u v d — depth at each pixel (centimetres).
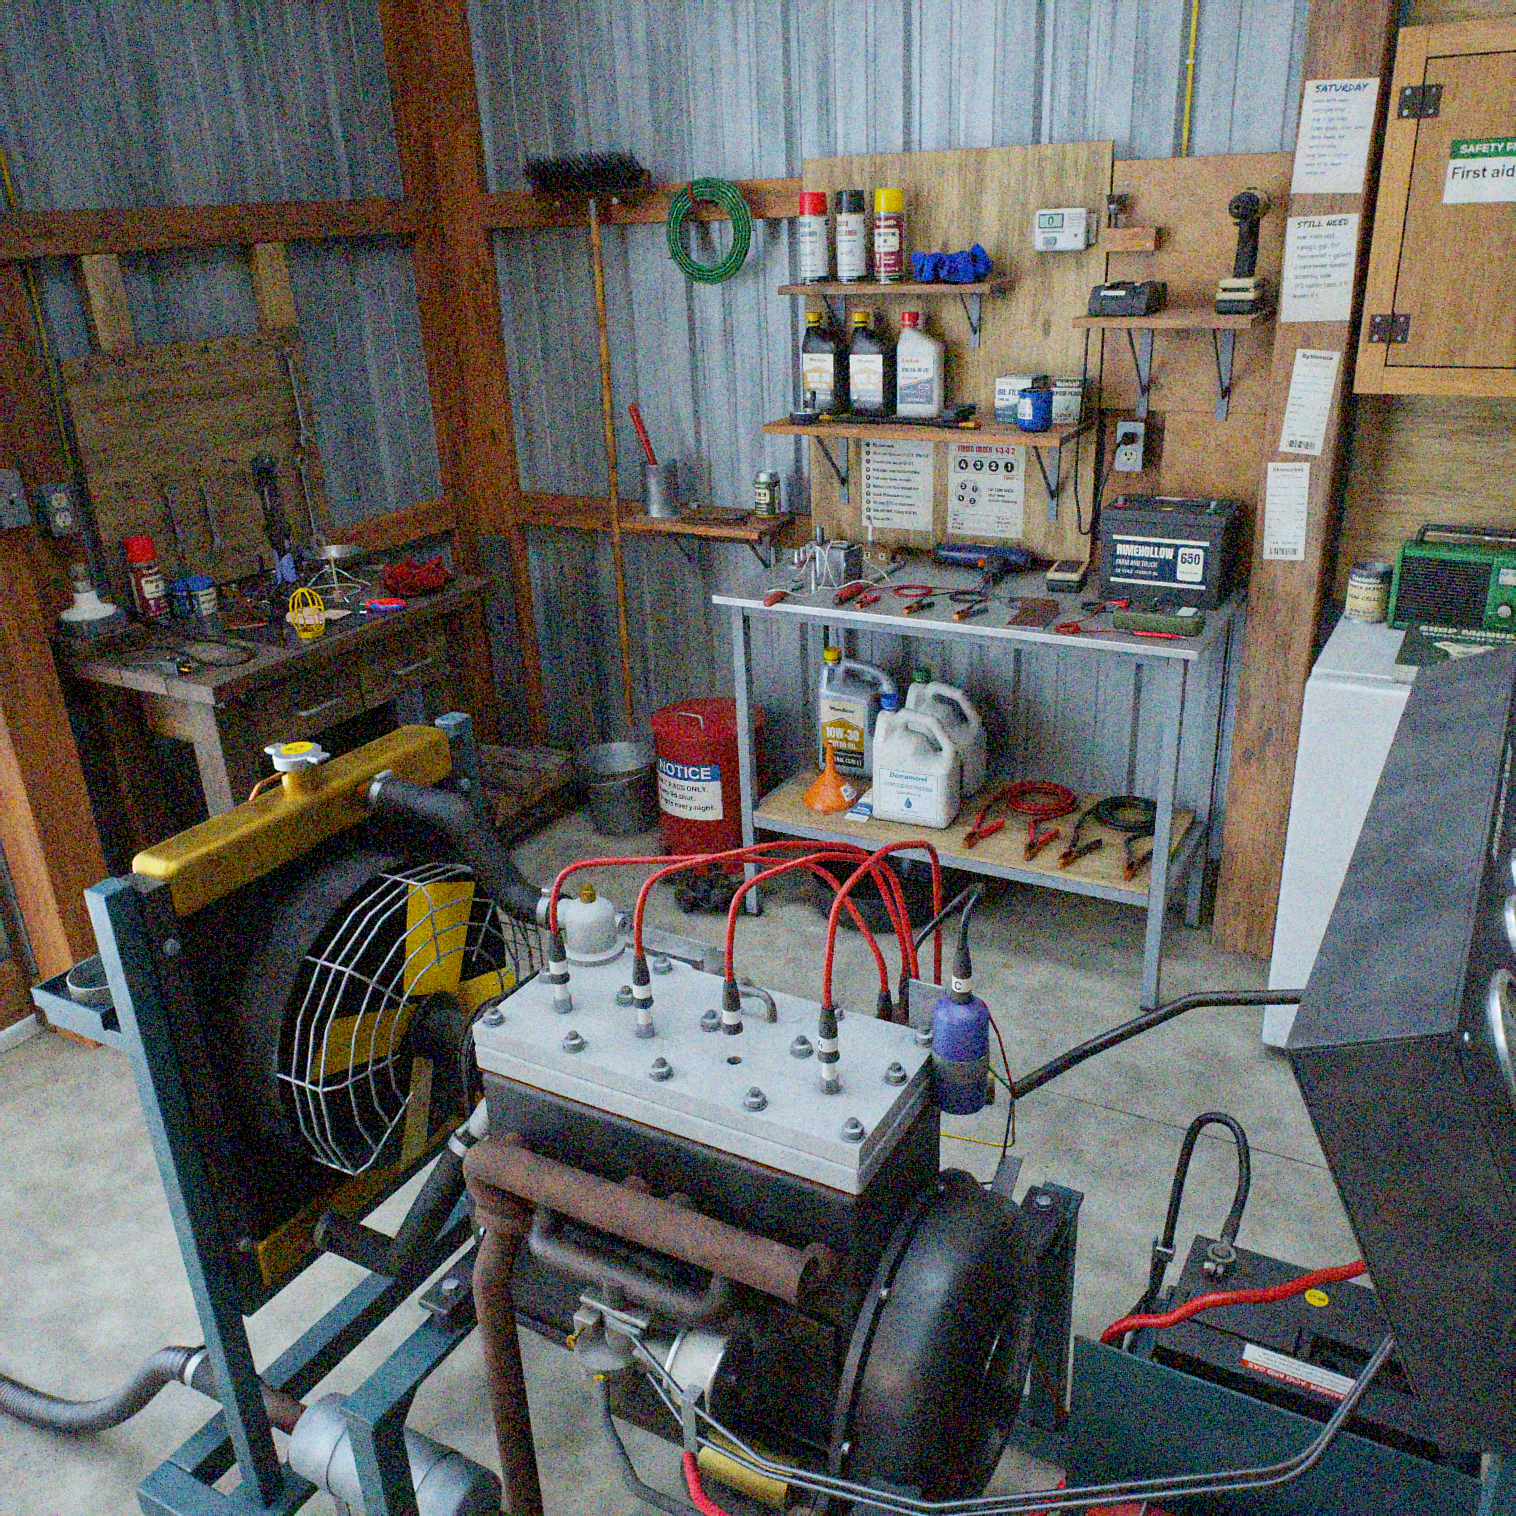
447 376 385.7
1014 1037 292.7
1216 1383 132.3
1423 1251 71.9
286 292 332.9
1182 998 142.4
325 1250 165.5
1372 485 281.1
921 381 312.1
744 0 314.4
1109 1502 91.9
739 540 364.1
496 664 416.5
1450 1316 72.5
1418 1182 70.6
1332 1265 228.1
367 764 163.6
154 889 139.4
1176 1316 123.2
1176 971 314.2
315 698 295.5
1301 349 266.8
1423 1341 73.9
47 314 286.1
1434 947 75.1
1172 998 304.0
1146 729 332.2
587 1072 135.0
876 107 308.3
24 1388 210.4
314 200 336.0
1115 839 311.4
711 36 321.6
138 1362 219.9
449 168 366.9
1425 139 232.6
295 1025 160.6
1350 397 277.4
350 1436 141.1
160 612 304.7
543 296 371.4
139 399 301.1
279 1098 149.6
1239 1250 144.8
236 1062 151.8
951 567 327.0
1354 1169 72.2
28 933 299.7
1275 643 290.1
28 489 284.0
